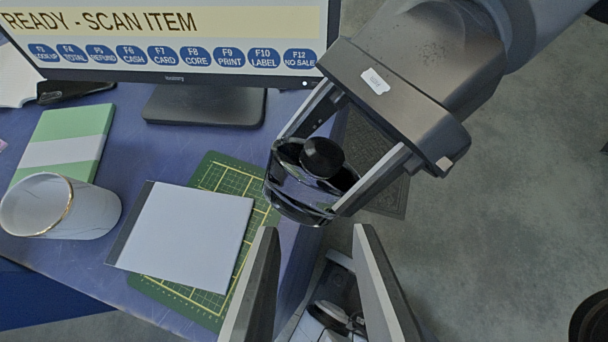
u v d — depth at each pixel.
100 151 0.430
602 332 0.160
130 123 0.459
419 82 0.127
